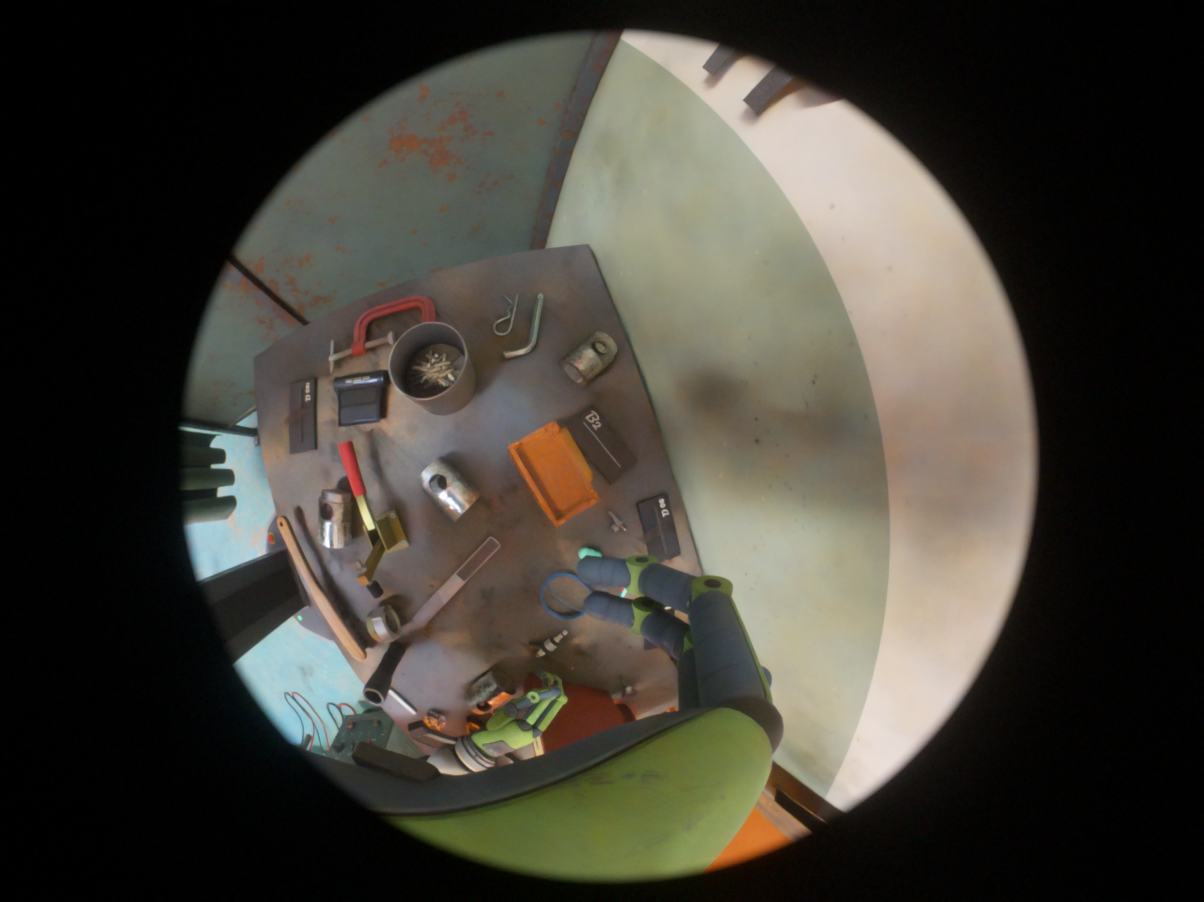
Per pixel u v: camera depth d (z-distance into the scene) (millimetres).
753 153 168
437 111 210
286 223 225
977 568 107
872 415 194
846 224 142
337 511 305
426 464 397
